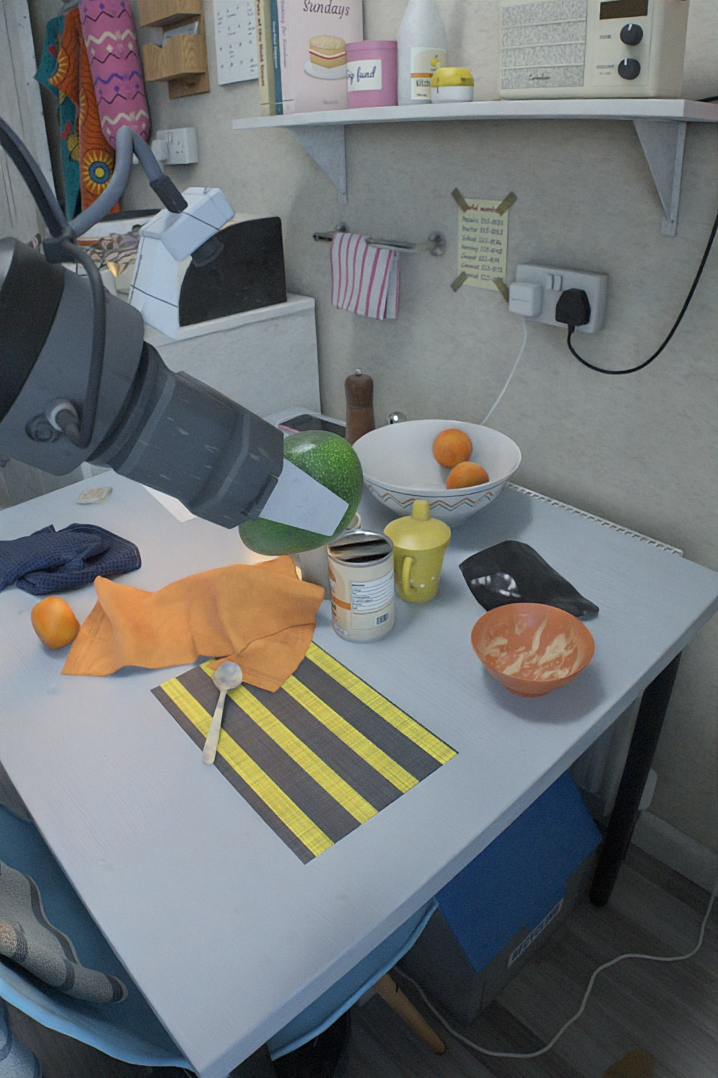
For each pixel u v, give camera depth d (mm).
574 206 1024
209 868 568
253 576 826
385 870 565
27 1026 1067
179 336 1326
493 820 608
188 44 1480
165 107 1716
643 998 1095
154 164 298
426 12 955
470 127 1102
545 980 1138
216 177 1658
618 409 1096
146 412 314
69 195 2023
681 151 873
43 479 1554
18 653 819
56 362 274
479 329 1245
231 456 326
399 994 943
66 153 1966
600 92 797
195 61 1507
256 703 743
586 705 726
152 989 474
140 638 808
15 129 2110
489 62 1030
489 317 1219
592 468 1172
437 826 603
